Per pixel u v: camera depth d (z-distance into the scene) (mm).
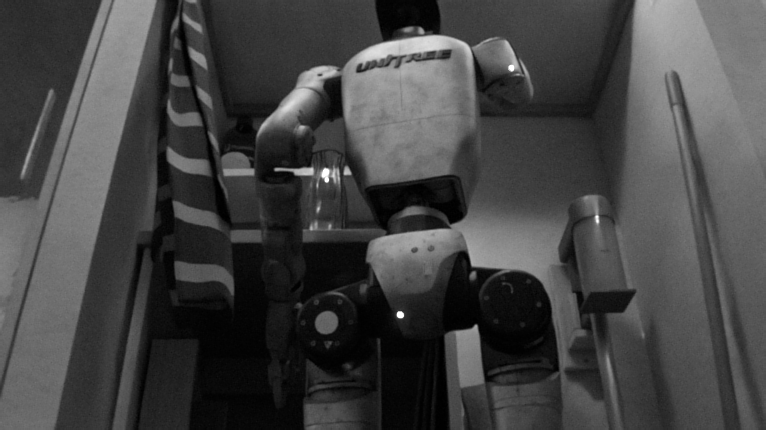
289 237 1076
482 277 962
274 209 1063
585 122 2043
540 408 867
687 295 1437
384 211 1129
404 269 946
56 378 929
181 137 1187
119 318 1146
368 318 966
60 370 935
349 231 1250
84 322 1001
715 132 1309
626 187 1793
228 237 1140
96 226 1062
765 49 1307
